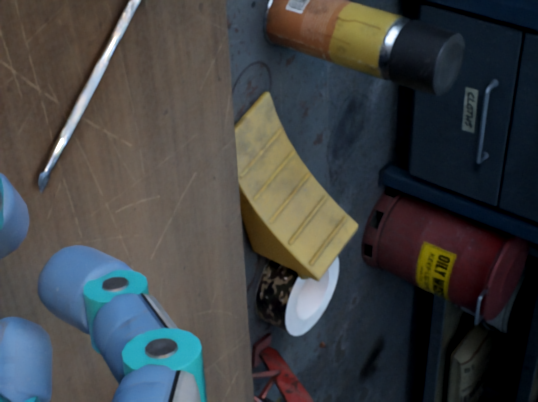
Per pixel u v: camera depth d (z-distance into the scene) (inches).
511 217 98.49
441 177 101.13
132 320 7.15
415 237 104.91
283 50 40.77
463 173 98.95
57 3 13.99
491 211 99.40
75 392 17.91
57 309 8.03
